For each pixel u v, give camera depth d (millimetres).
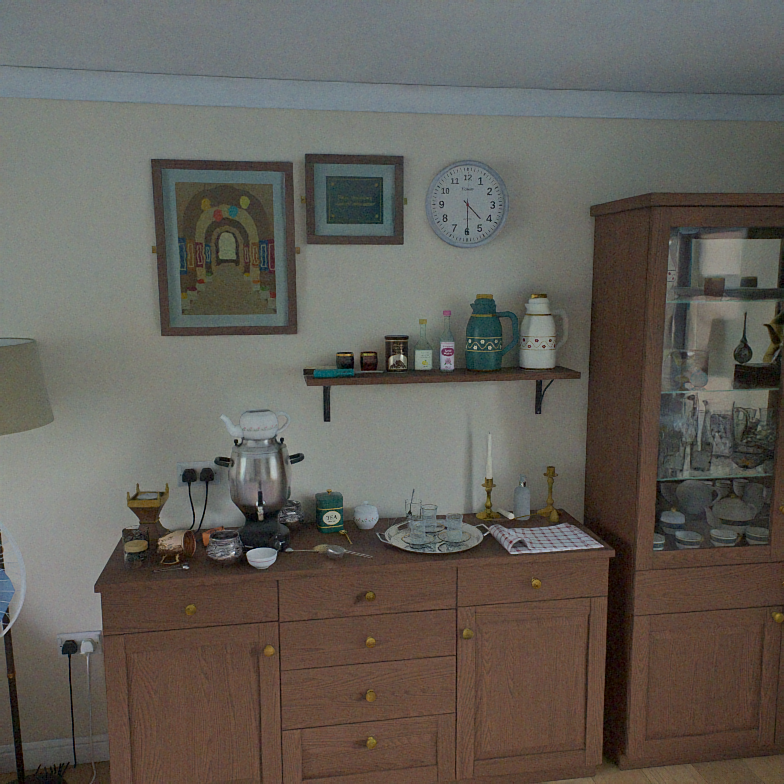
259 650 2328
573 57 2221
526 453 2857
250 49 2127
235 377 2634
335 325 2664
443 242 2681
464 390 2779
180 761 2344
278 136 2535
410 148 2612
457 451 2811
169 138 2481
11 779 2667
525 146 2677
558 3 1784
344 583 2340
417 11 1827
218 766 2367
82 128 2435
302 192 2575
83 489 2609
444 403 2774
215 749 2357
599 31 1990
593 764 2586
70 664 2664
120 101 2435
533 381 2817
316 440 2716
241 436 2406
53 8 1819
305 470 2727
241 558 2395
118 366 2564
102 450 2599
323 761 2423
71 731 2733
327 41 2055
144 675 2283
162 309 2538
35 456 2566
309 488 2739
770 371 2591
